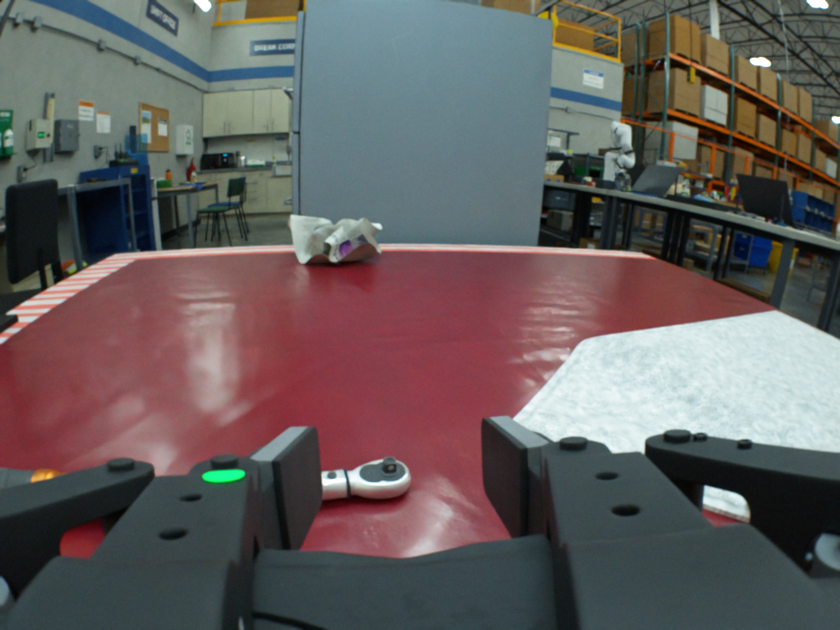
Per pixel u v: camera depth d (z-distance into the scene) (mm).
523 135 951
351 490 209
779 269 1394
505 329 465
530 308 540
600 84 7042
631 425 281
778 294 1407
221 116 5900
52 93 2092
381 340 421
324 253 706
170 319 444
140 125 3790
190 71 5012
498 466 90
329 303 522
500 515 89
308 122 855
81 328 400
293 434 94
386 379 346
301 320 463
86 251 2981
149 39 3537
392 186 946
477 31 836
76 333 386
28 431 215
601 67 6912
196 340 395
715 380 348
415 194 963
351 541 186
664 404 304
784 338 466
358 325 457
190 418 269
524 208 1023
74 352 342
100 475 50
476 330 459
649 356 344
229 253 797
